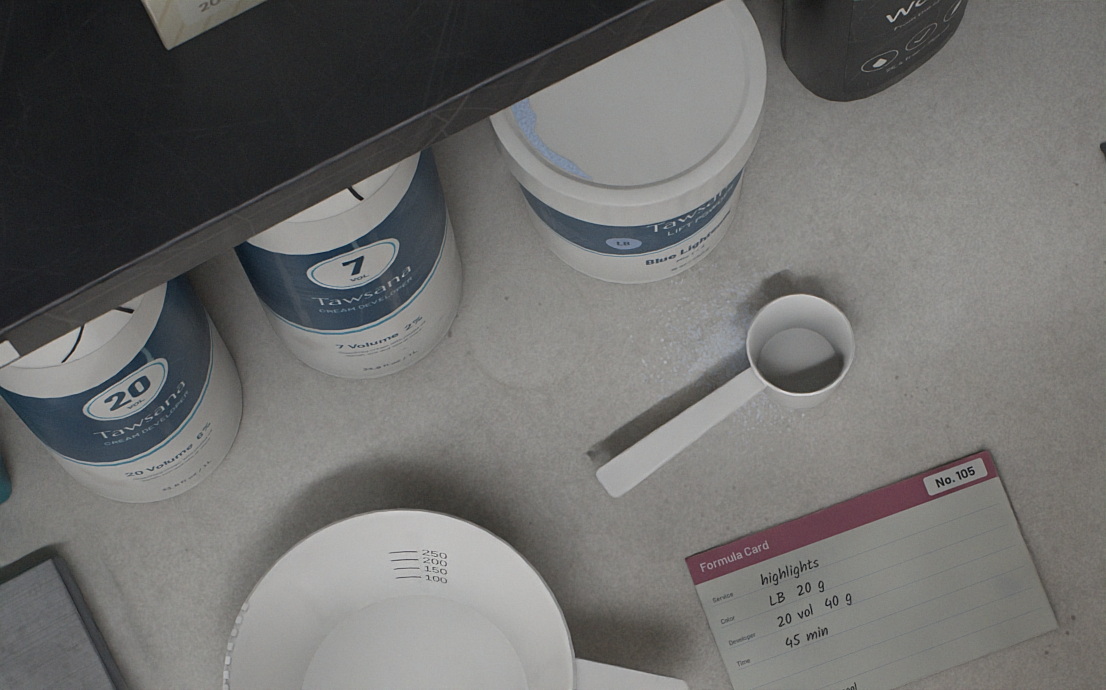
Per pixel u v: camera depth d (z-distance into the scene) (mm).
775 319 1055
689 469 1059
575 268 1071
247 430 1063
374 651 1042
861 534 1053
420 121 559
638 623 1047
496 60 560
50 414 933
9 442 1062
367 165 566
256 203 555
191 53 560
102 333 880
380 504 1057
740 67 974
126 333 892
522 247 1078
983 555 1051
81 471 1016
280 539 1054
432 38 561
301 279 947
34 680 1023
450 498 1057
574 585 1050
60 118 557
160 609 1049
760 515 1056
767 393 1054
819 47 1041
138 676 1044
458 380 1067
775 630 1046
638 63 975
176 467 1023
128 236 552
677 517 1056
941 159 1085
